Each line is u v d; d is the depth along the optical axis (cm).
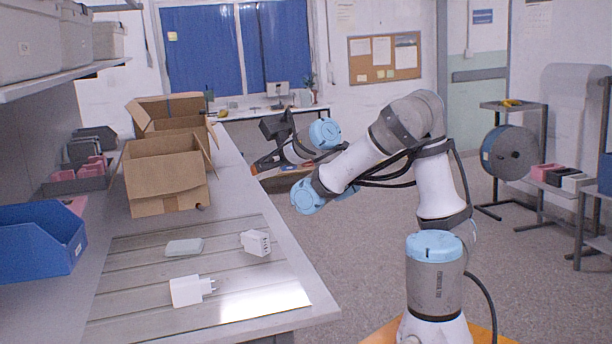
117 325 99.0
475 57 547.9
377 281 308.0
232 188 186.1
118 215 165.9
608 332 240.8
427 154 83.7
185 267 122.5
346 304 284.8
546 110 343.7
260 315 98.6
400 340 83.5
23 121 201.4
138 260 128.7
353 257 343.3
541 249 332.6
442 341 78.1
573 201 367.6
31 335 98.3
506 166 385.5
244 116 450.6
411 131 74.7
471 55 542.3
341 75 511.5
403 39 518.9
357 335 254.9
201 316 99.9
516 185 429.8
